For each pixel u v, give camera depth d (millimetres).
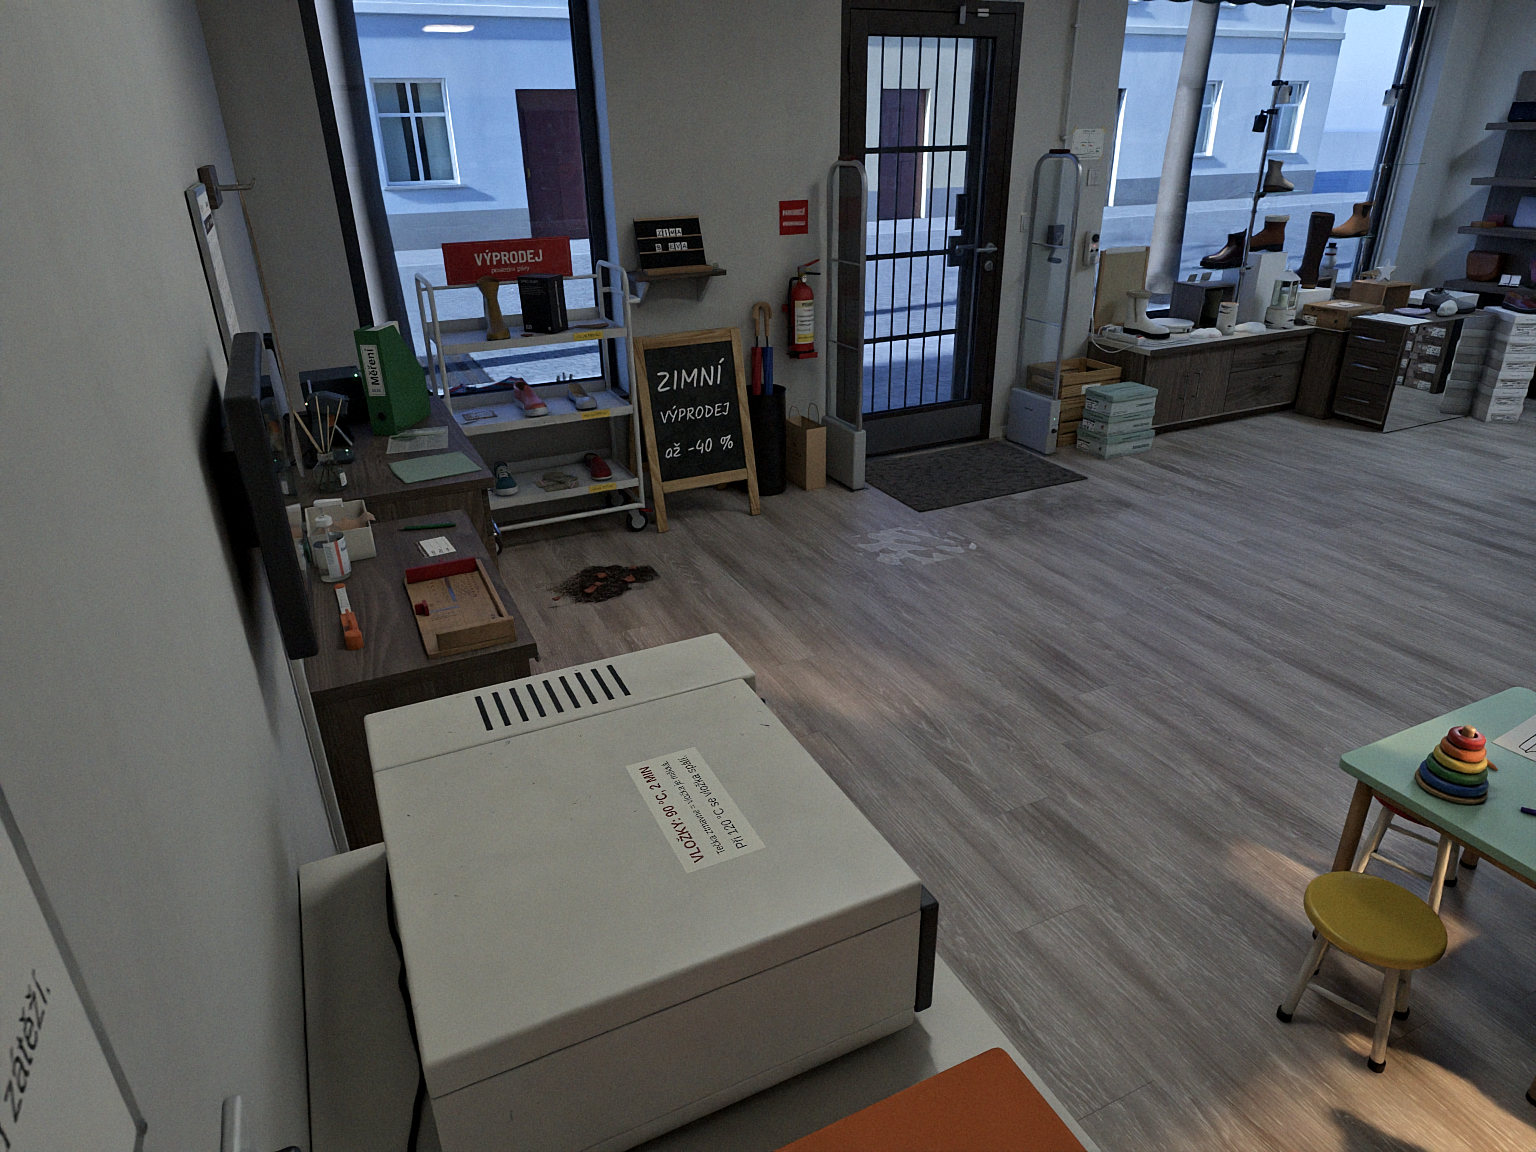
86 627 455
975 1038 824
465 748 935
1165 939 2089
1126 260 5446
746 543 4144
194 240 1397
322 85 3660
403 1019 853
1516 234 5815
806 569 3886
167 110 1410
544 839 809
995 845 2372
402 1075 802
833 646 3302
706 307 4467
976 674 3116
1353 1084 1766
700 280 4353
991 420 5439
